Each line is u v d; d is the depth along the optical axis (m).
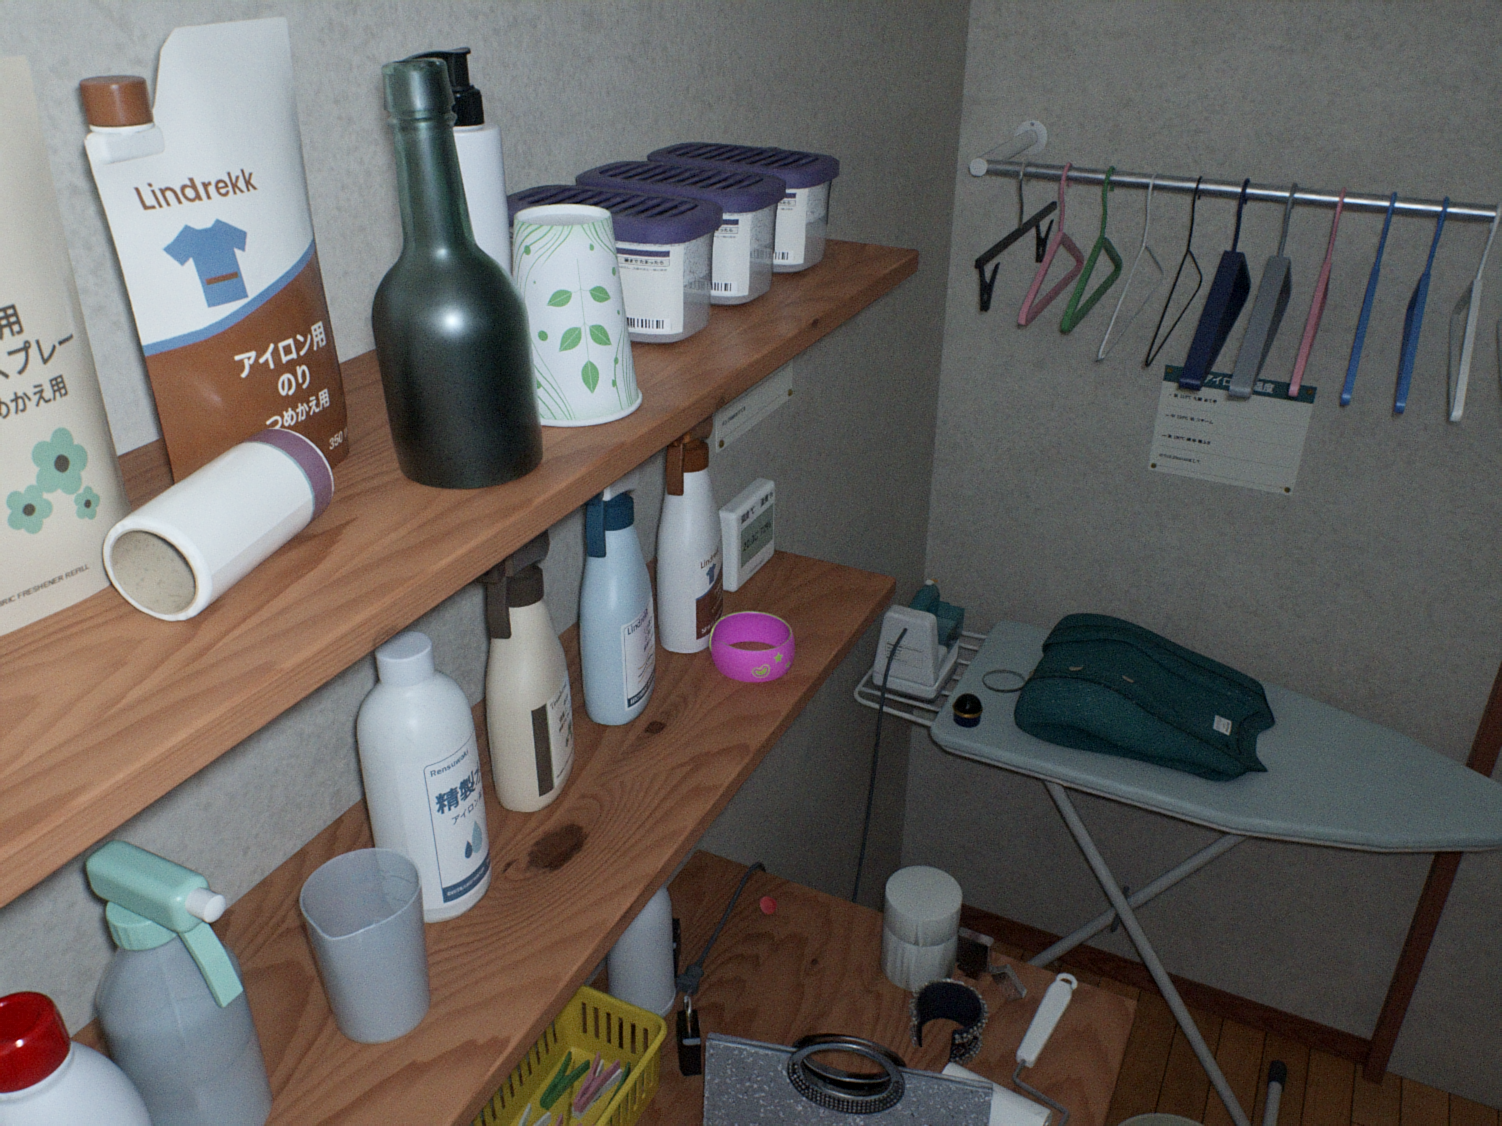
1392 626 1.862
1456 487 1.740
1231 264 1.491
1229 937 2.227
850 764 2.035
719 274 0.892
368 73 0.770
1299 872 2.108
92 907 0.718
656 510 1.236
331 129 0.753
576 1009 1.223
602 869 0.848
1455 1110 2.127
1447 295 1.645
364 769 0.756
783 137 1.312
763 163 0.965
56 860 0.409
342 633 0.511
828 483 1.659
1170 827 2.185
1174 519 1.943
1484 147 1.557
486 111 0.877
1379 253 1.438
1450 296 1.644
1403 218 1.630
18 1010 0.480
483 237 0.755
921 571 2.171
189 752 0.450
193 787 0.768
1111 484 1.965
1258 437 1.830
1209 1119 2.108
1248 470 1.857
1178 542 1.956
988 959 1.298
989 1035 1.271
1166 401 1.869
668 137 1.104
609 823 0.890
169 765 0.443
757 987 1.325
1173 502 1.932
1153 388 1.871
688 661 1.078
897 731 2.258
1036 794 2.283
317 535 0.584
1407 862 2.012
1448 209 1.384
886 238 1.656
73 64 0.599
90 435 0.518
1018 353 1.943
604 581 0.944
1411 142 1.590
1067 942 2.083
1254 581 1.928
